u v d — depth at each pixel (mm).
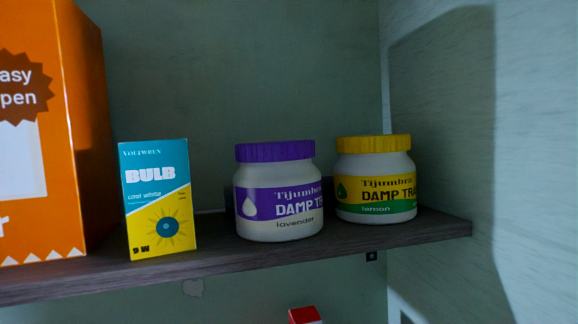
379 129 549
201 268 289
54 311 460
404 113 482
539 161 280
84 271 276
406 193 357
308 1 503
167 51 464
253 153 321
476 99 343
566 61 251
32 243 302
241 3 481
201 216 452
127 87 456
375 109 545
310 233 329
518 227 306
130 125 461
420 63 433
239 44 485
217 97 485
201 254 301
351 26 522
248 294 523
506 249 321
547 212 277
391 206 352
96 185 359
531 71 280
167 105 470
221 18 476
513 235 312
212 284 508
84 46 355
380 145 351
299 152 323
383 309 583
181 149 302
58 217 305
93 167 354
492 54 318
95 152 364
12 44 284
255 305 527
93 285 269
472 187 360
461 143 371
